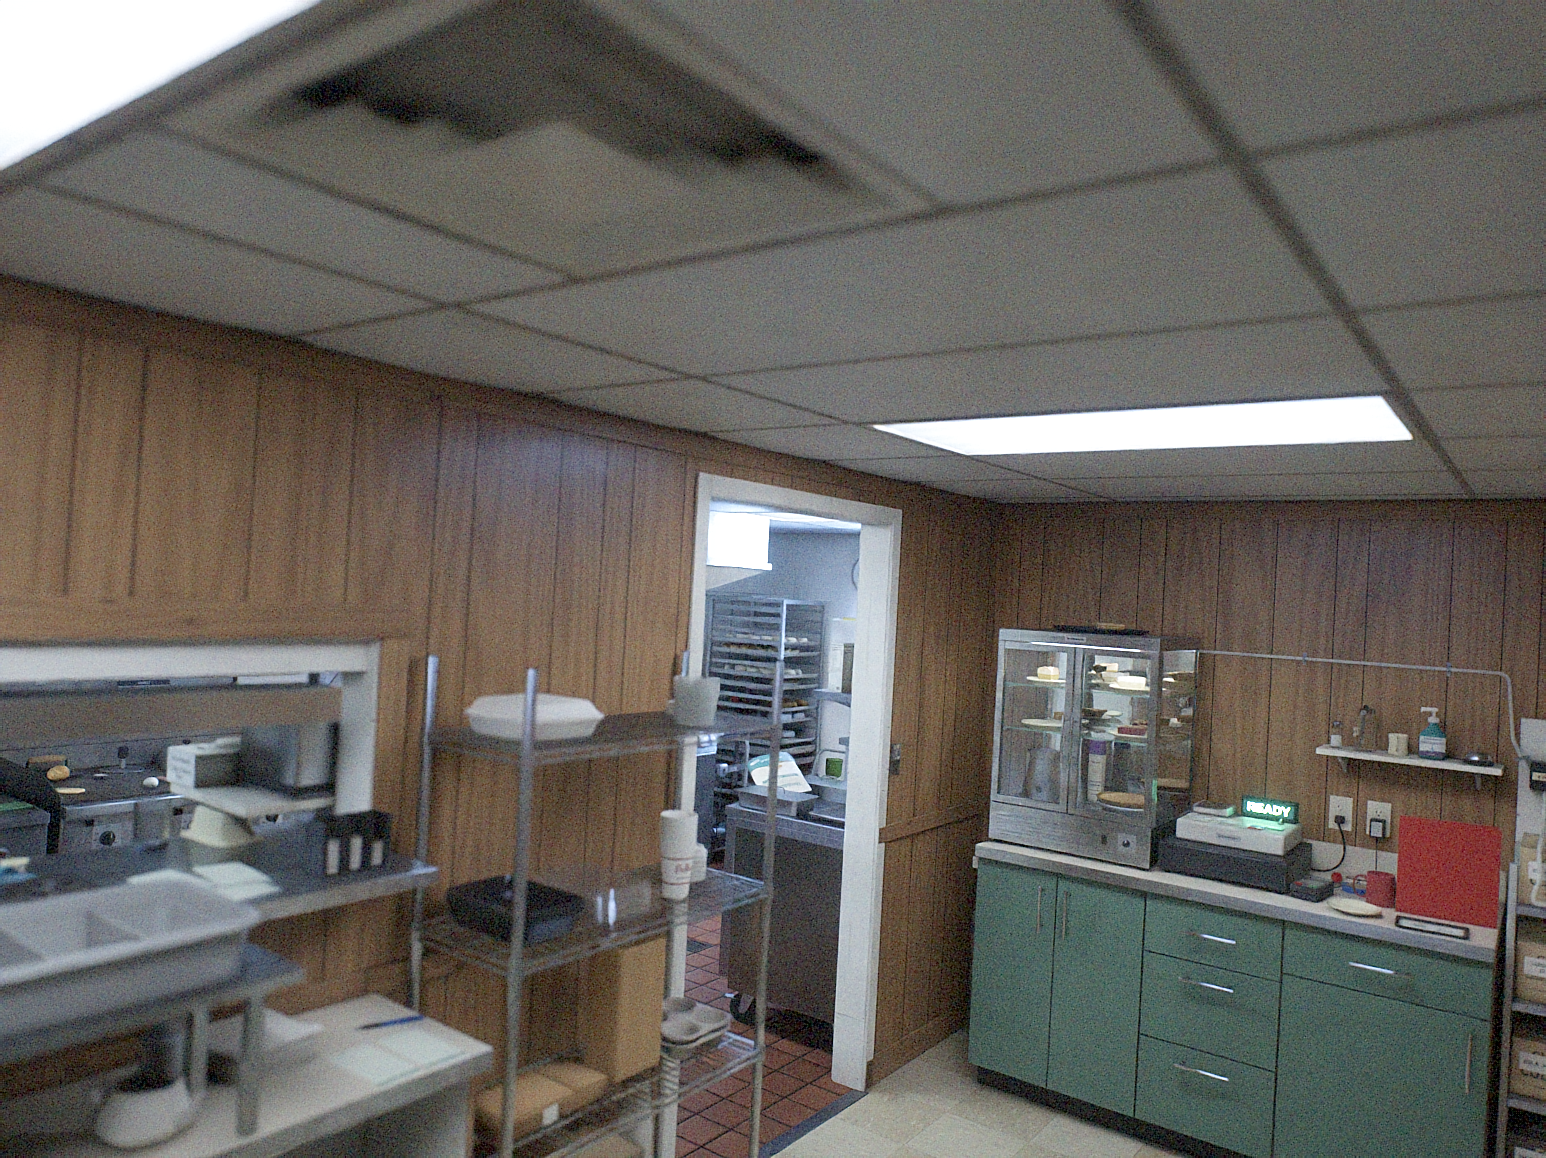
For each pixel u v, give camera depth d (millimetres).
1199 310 1538
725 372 2174
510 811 2546
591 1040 2561
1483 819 3552
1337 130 952
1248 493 3775
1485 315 1483
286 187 1232
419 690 2332
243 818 2286
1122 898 3628
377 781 2242
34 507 1734
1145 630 4044
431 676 2310
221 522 1977
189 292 1737
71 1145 1602
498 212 1266
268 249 1489
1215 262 1324
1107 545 4354
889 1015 4032
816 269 1440
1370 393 2034
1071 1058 3709
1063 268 1376
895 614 3940
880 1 783
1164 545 4217
